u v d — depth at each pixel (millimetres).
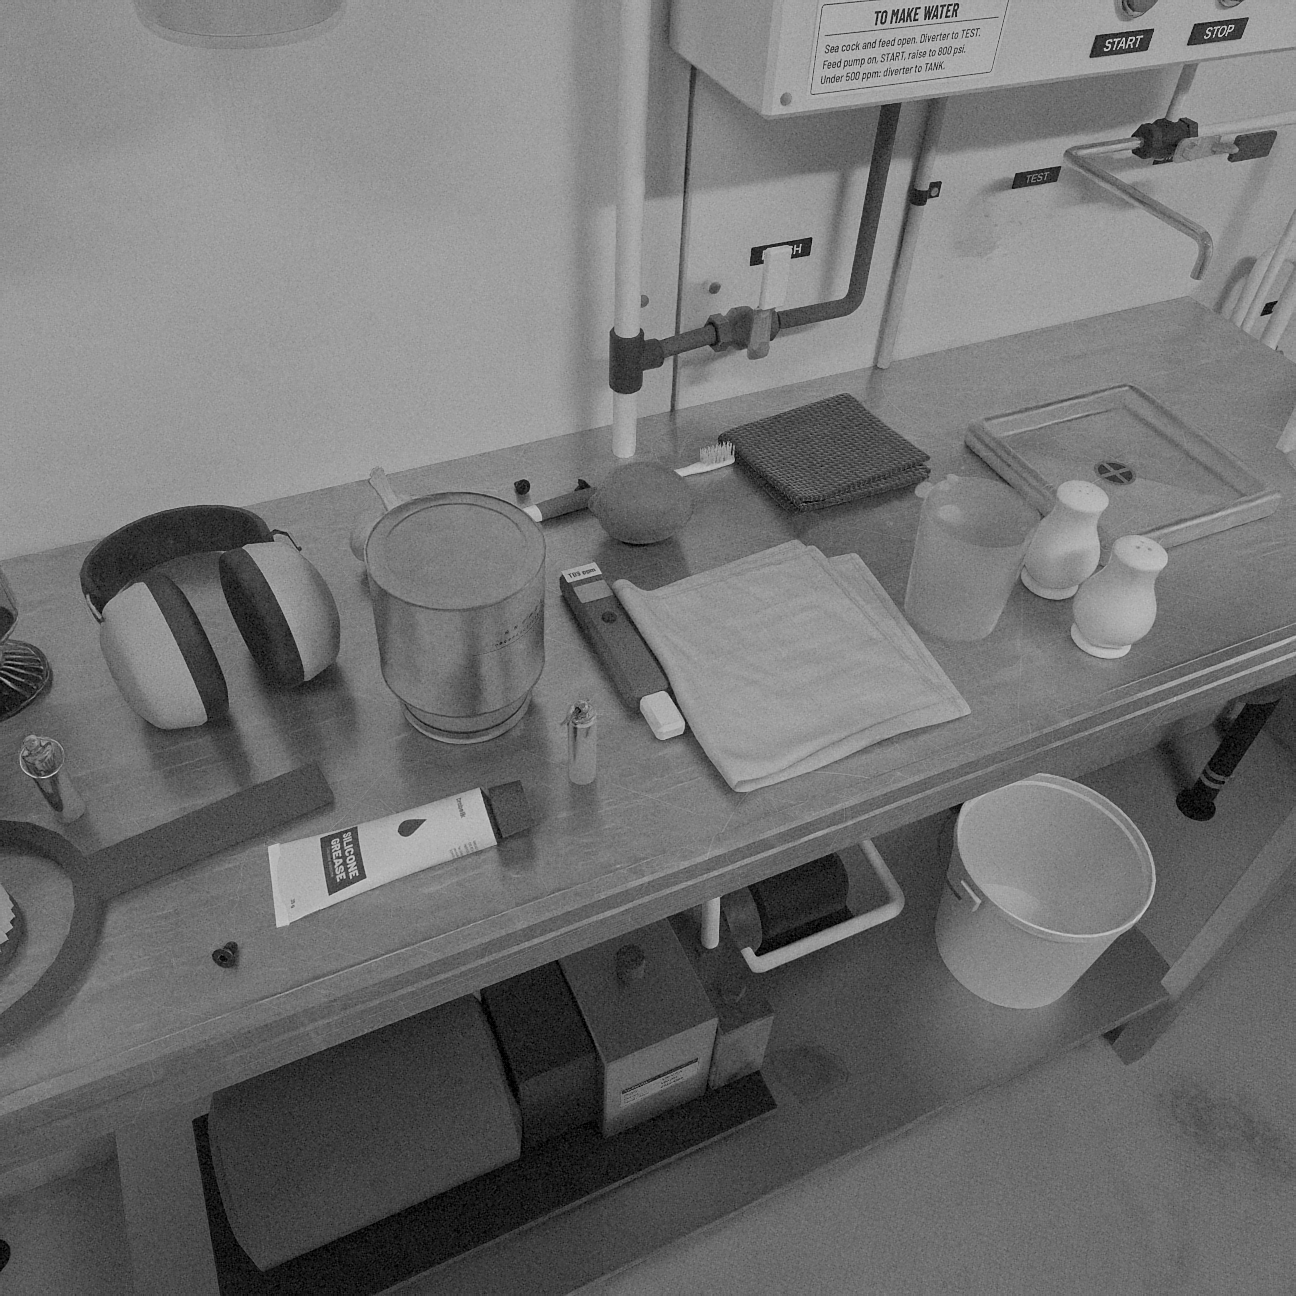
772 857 598
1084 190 923
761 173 782
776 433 854
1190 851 1694
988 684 687
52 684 655
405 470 818
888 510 808
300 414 755
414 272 722
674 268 804
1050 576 726
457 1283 1079
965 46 633
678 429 871
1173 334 1012
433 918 556
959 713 666
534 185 717
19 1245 1244
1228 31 705
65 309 646
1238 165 982
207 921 549
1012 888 1420
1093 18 658
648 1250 1107
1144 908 1171
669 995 1077
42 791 567
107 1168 1306
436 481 810
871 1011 1298
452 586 557
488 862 580
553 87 680
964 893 1203
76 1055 499
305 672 626
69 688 654
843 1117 1209
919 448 866
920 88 639
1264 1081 1440
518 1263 1093
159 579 610
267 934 545
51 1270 1228
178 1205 1118
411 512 593
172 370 697
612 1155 1151
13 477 700
